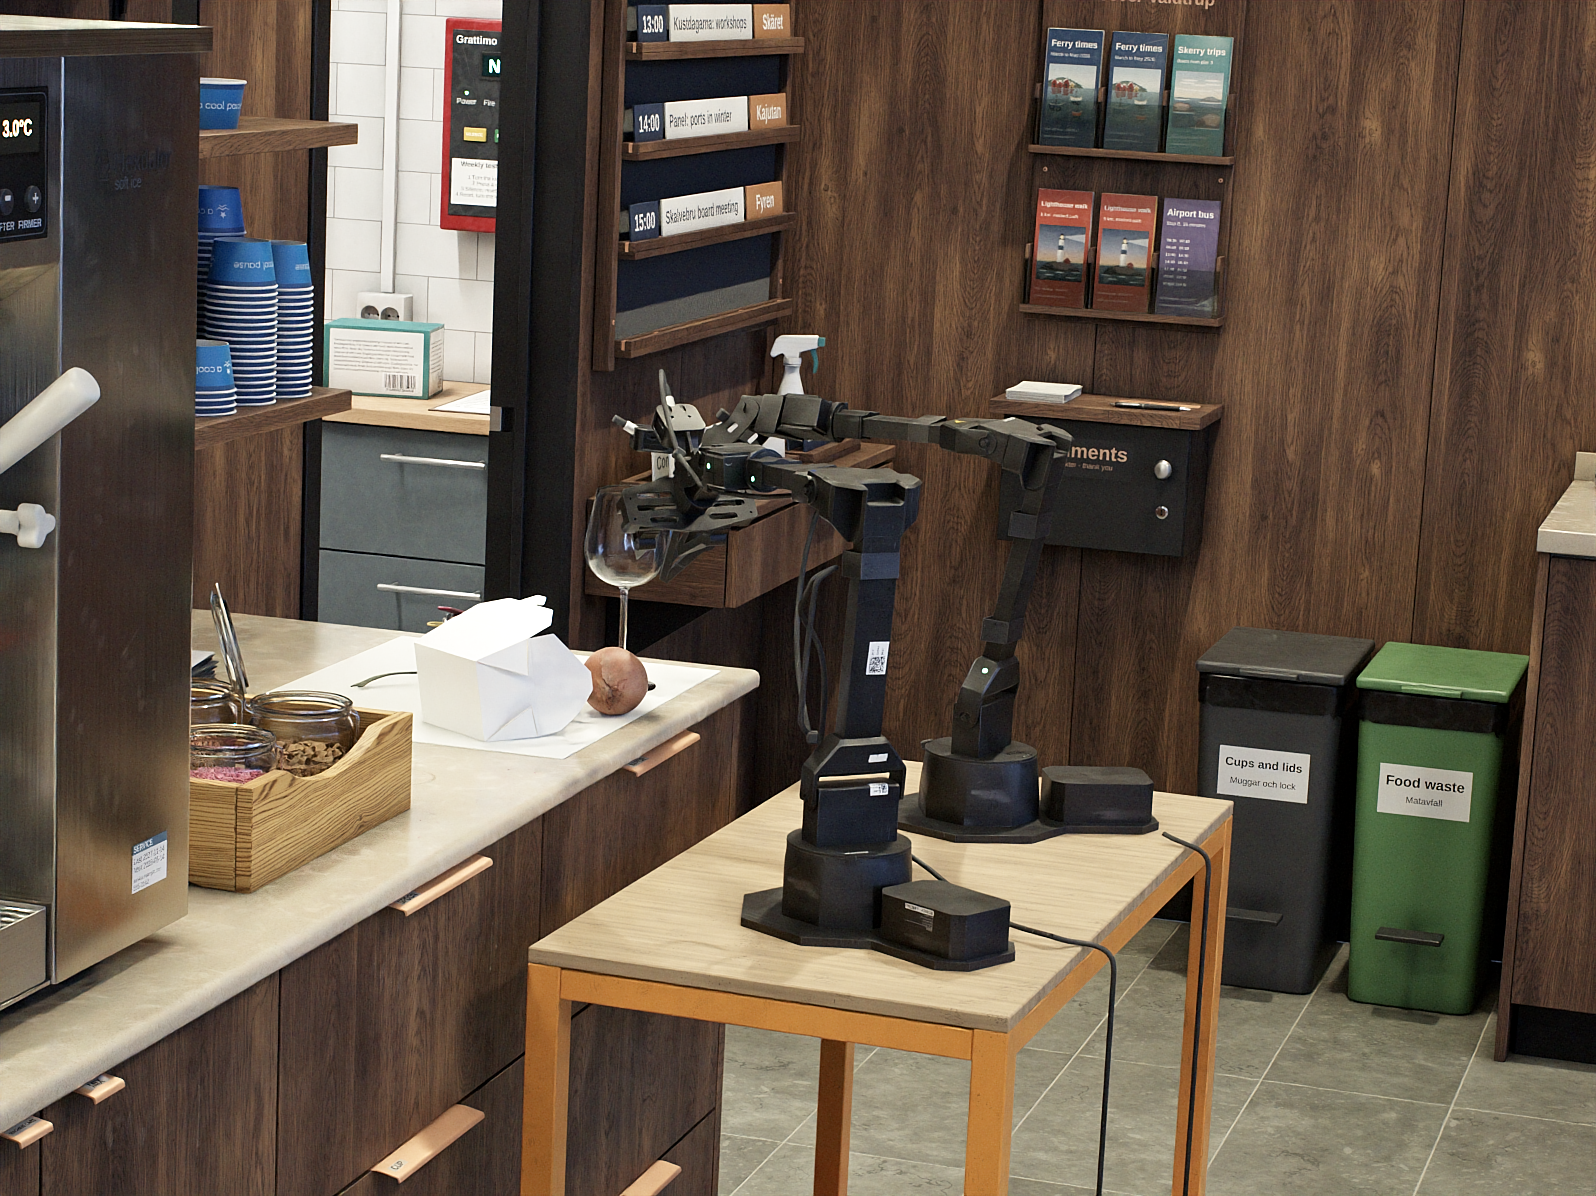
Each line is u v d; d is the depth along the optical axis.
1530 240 6.108
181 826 2.877
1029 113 6.332
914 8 6.362
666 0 5.762
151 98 2.701
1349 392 6.245
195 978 2.806
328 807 3.196
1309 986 6.078
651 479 5.721
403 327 6.467
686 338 5.889
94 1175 2.674
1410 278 6.180
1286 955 6.064
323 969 3.044
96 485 2.681
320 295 4.622
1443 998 5.996
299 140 3.874
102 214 2.646
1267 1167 5.193
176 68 2.735
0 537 2.648
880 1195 4.999
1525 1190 5.147
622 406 5.794
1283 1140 5.316
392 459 6.288
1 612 2.658
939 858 3.716
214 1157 2.874
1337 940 6.425
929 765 3.850
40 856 2.684
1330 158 6.186
